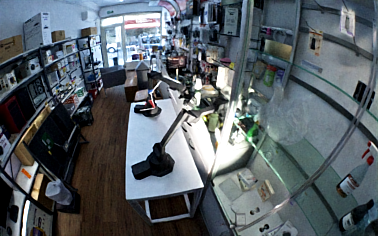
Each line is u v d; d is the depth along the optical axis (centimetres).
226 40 116.5
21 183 66.0
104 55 531.9
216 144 89.9
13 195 46.2
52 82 158.7
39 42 103.3
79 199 123.4
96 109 303.3
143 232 108.5
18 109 75.3
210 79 160.9
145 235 105.9
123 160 189.8
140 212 84.9
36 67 106.4
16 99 71.7
